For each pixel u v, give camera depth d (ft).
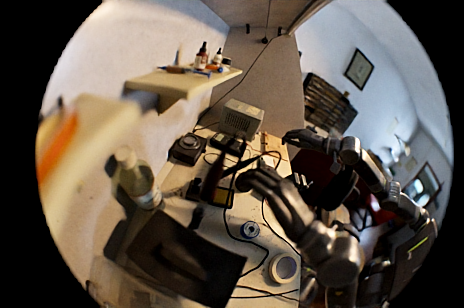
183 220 1.018
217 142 1.832
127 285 0.290
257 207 1.401
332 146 1.028
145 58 0.472
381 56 2.053
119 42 0.213
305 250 0.432
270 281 0.788
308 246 0.430
